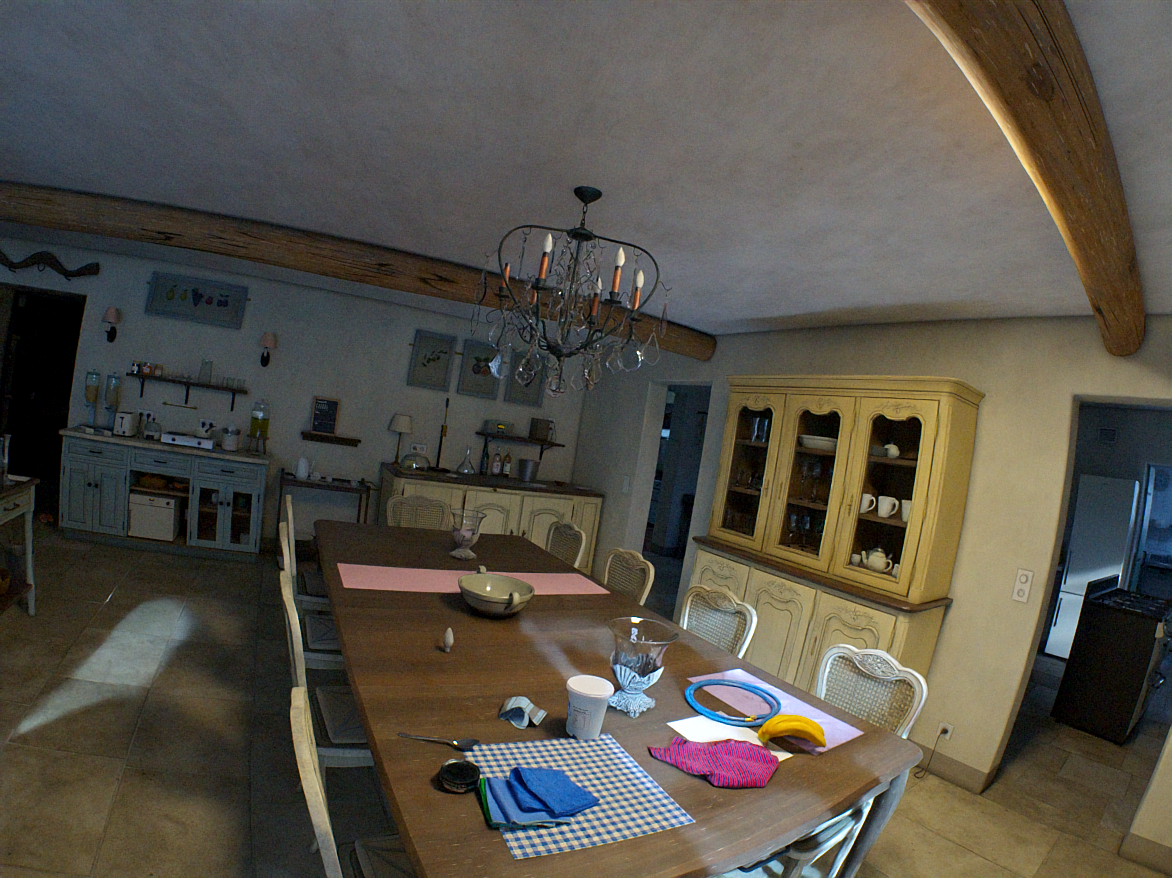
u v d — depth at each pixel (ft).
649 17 3.298
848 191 5.288
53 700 5.058
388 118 5.192
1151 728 7.695
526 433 18.841
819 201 5.705
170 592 9.987
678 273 9.578
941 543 7.607
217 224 8.543
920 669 7.785
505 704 4.490
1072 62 1.961
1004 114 2.479
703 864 2.723
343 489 14.247
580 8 3.297
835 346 10.938
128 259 12.127
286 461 15.039
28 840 2.851
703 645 6.905
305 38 3.705
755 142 4.791
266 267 12.897
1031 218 4.516
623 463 17.184
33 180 6.376
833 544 8.903
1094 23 1.954
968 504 7.990
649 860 2.744
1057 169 2.705
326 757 4.618
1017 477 7.273
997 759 6.713
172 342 13.072
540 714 4.477
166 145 5.657
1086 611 8.796
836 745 4.323
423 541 10.274
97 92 4.104
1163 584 16.610
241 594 11.150
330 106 4.924
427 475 15.115
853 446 8.887
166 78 4.079
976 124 3.453
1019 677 6.575
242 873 3.840
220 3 3.087
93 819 3.586
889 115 3.766
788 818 3.221
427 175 6.692
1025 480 7.143
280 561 13.502
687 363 15.164
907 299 8.213
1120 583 12.020
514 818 2.900
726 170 5.497
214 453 12.537
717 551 11.078
